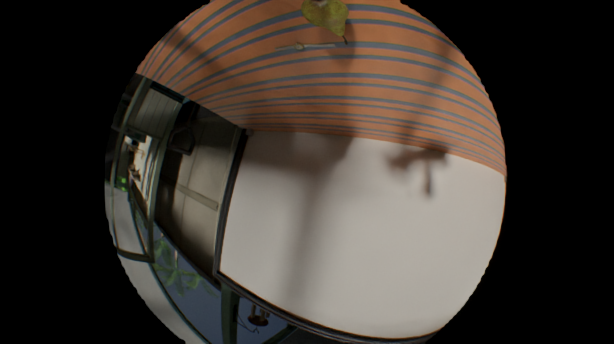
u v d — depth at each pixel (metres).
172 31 0.143
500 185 0.317
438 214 0.473
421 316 0.390
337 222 0.617
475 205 0.400
